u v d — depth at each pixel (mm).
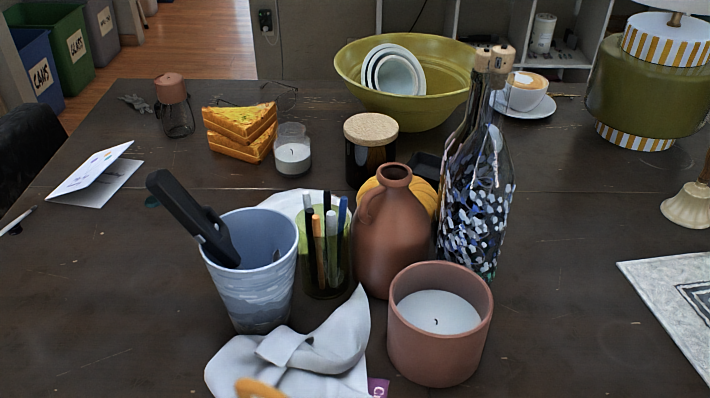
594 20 2670
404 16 2952
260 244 717
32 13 3224
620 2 2875
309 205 723
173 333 719
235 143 1030
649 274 809
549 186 990
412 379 658
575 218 918
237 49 3798
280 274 630
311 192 942
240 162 1042
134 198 949
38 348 697
